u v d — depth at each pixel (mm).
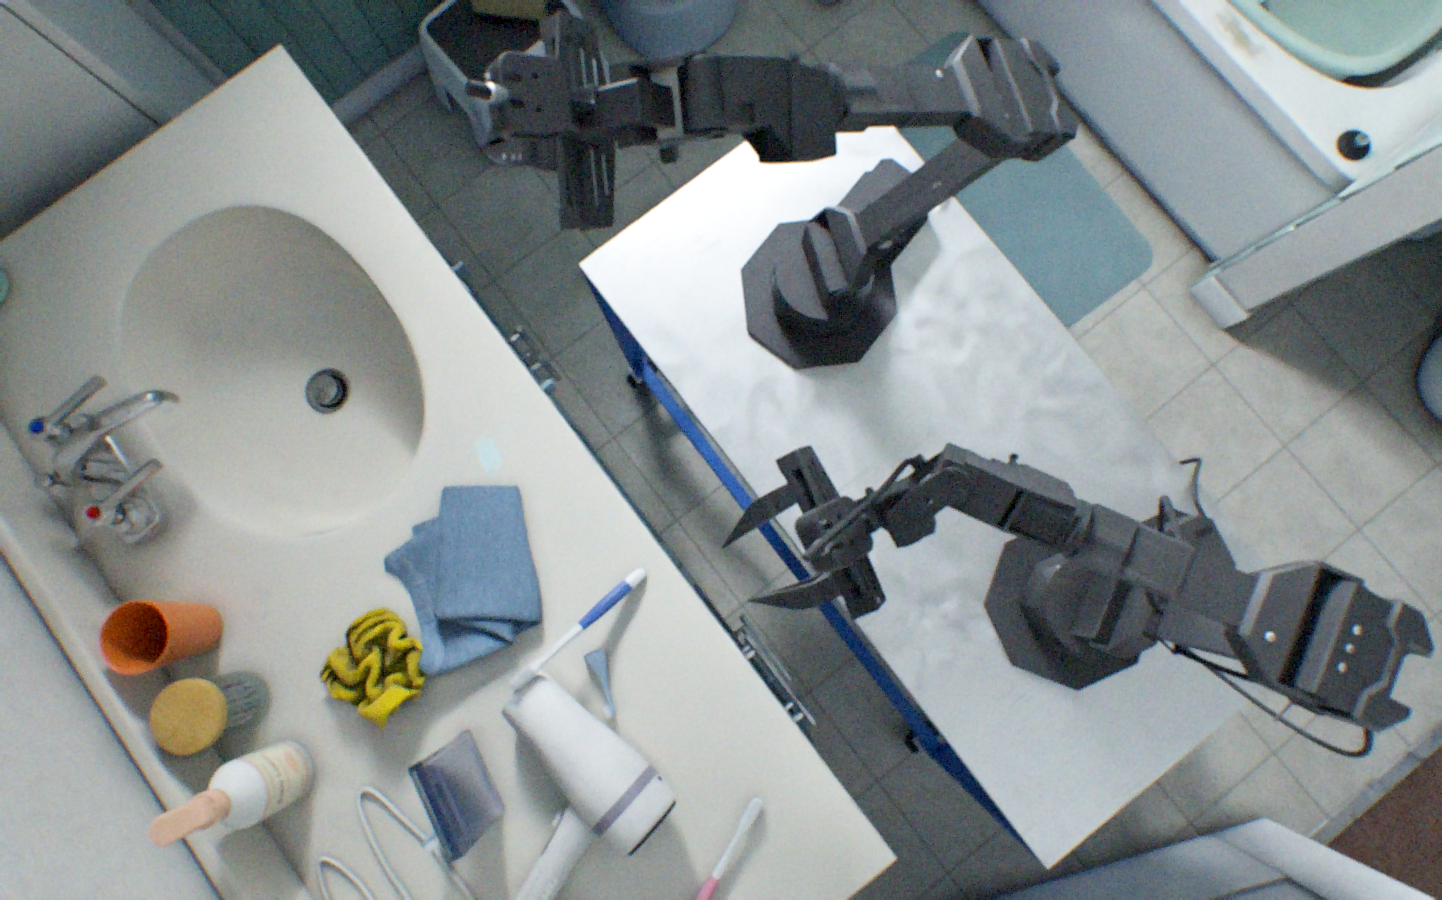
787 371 1079
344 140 983
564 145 578
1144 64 1578
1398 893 1284
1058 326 1079
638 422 1783
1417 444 1743
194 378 1058
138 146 987
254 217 1003
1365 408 1755
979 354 1077
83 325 959
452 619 880
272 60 999
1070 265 1804
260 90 994
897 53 1884
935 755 1473
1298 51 1508
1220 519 1042
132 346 975
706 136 547
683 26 1795
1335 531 1722
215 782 769
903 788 1672
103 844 719
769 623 1721
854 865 863
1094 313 1795
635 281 1099
